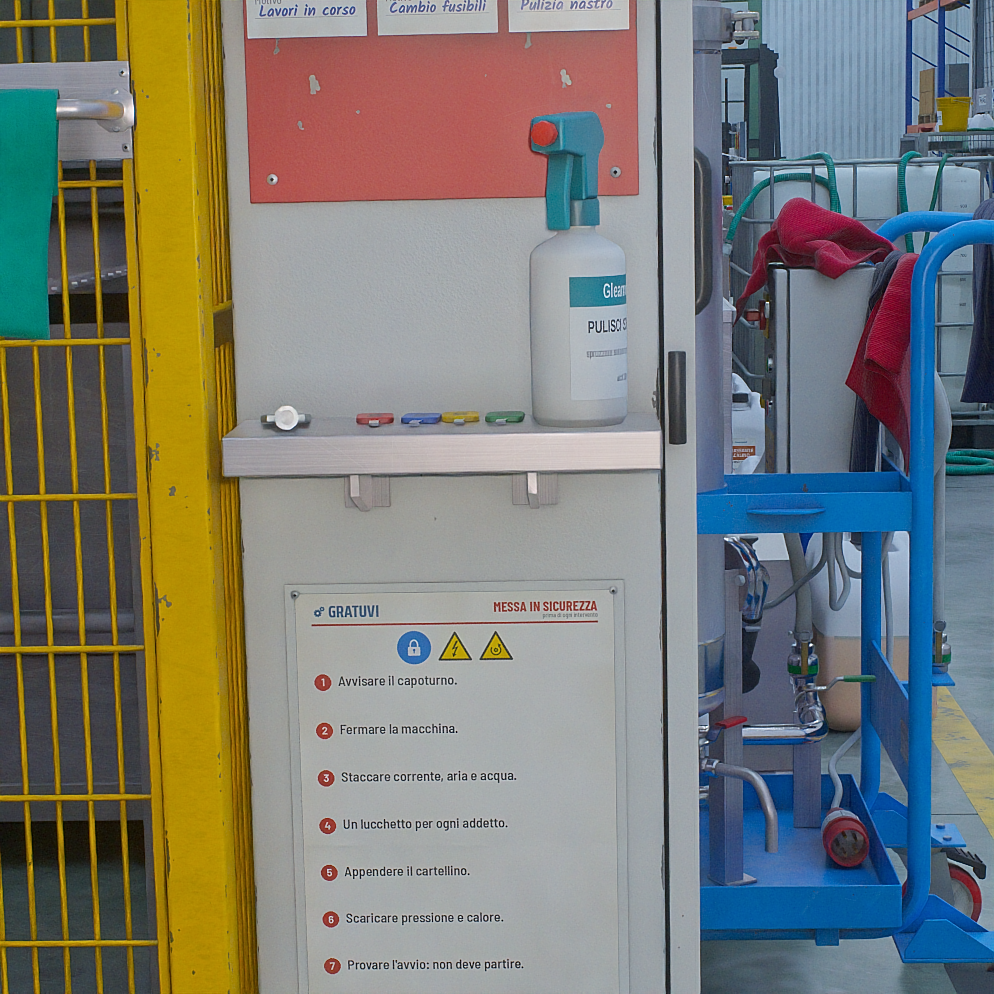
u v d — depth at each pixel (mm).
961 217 3211
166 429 1416
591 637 1475
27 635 4775
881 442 3271
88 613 4613
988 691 4951
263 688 1490
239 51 1429
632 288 1442
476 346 1451
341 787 1496
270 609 1482
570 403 1375
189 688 1441
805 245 3022
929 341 2761
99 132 1394
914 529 2799
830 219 3036
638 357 1448
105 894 3696
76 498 1442
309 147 1433
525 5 1395
